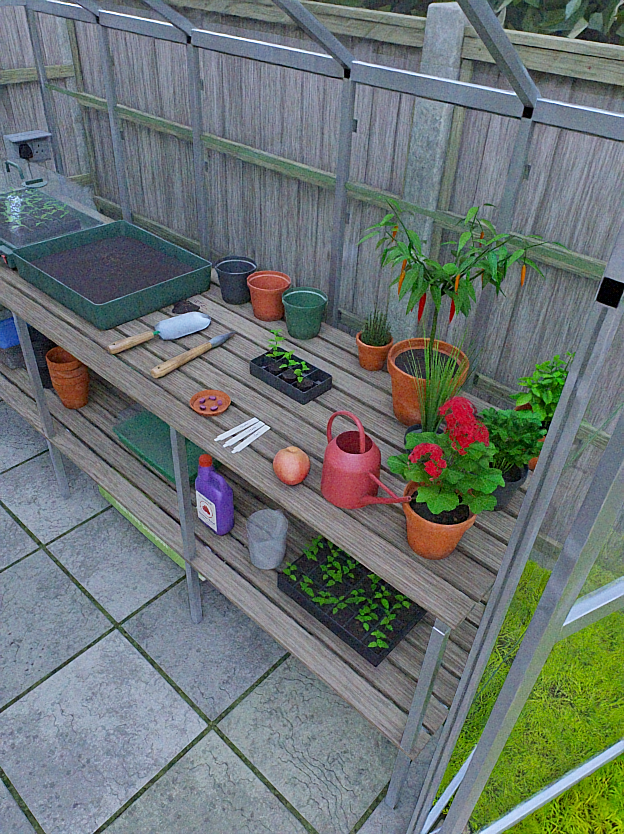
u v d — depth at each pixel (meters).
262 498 2.018
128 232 2.256
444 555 1.205
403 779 1.515
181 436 1.536
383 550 1.226
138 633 1.952
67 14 2.171
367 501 1.273
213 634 1.962
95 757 1.659
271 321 1.909
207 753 1.681
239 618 2.012
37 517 2.306
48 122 2.558
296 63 1.617
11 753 1.656
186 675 1.852
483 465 1.082
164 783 1.617
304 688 1.839
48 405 2.341
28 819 1.541
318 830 1.552
